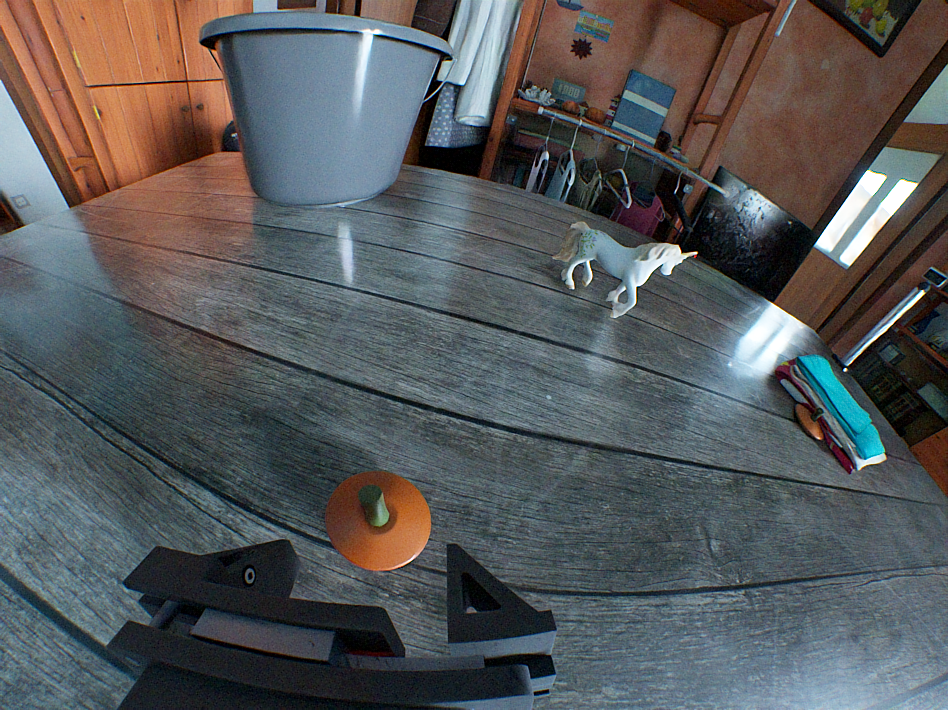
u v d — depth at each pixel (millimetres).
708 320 407
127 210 315
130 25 442
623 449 210
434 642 110
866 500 214
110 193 355
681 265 559
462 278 316
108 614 69
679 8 684
